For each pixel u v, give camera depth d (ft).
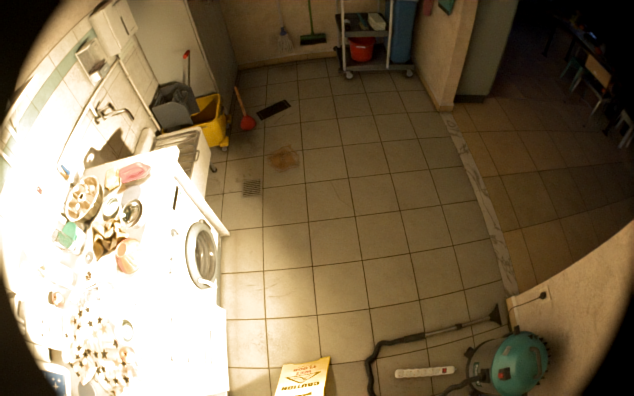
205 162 6.138
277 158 7.175
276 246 6.005
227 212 6.502
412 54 8.716
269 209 6.462
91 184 3.474
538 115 7.554
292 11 7.716
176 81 6.544
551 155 6.687
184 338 3.291
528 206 5.950
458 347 4.609
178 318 3.278
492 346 3.708
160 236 3.103
